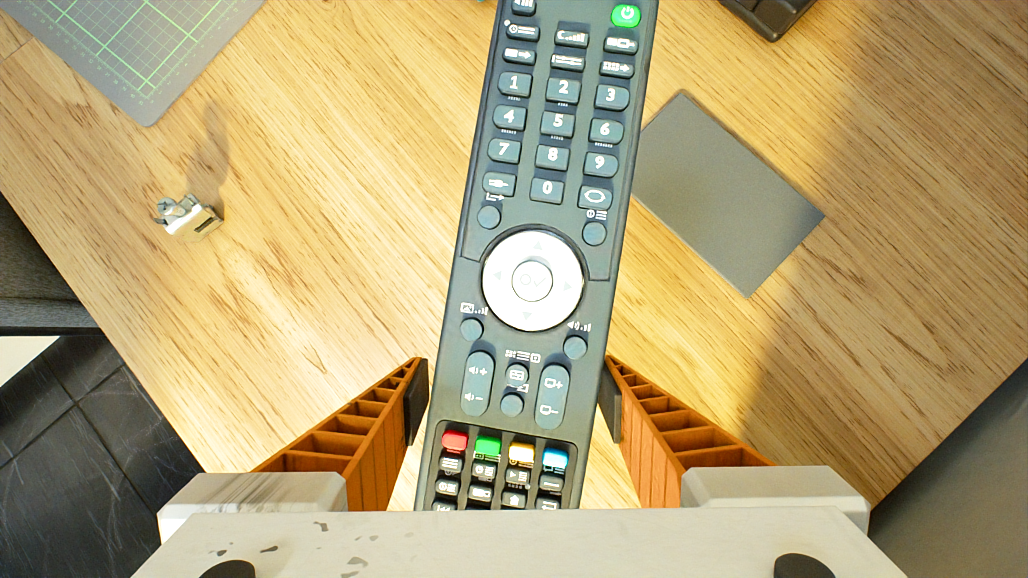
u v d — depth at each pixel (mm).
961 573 295
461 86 416
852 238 385
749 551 63
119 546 1111
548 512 72
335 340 392
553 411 160
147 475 1130
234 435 386
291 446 108
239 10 433
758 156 397
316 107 420
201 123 422
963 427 391
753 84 405
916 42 404
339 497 87
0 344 1005
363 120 416
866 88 401
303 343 393
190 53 429
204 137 421
